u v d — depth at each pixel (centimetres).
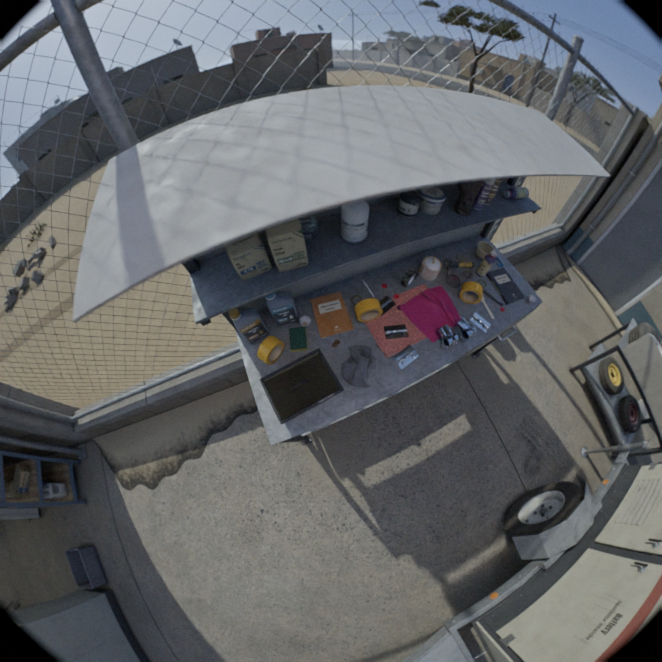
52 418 107.6
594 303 201.8
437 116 39.6
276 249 59.4
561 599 36.0
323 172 29.5
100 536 106.6
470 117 41.9
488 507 125.0
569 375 165.4
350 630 85.2
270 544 122.5
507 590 63.1
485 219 78.5
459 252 124.2
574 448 133.3
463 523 122.0
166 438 158.0
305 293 113.1
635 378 98.0
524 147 39.3
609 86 45.9
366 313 104.6
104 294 22.6
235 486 142.9
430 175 30.4
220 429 163.2
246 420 166.6
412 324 103.3
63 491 107.2
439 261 110.7
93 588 66.2
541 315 197.6
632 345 98.7
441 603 90.9
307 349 99.5
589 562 43.4
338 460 151.9
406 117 37.9
